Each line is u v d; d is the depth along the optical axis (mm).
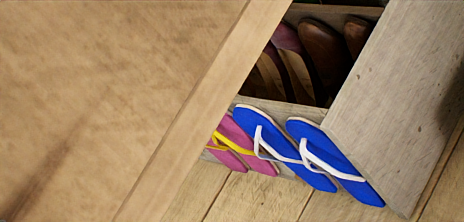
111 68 294
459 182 1853
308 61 2038
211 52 320
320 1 2318
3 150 272
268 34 338
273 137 1872
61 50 281
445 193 1856
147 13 301
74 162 289
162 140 312
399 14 1775
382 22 1762
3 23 268
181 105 314
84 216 293
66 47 283
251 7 331
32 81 276
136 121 303
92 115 291
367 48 1744
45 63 278
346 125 1709
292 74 2096
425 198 1876
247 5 330
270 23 338
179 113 316
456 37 1902
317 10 1888
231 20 325
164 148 313
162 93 308
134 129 302
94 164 294
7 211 275
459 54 1915
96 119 292
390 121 1792
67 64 283
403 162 1831
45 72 279
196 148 322
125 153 301
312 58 1968
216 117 326
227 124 1942
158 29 305
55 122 283
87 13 286
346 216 1958
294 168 1962
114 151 298
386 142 1790
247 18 331
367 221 1921
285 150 1900
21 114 275
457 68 1916
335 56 1927
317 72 2117
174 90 312
